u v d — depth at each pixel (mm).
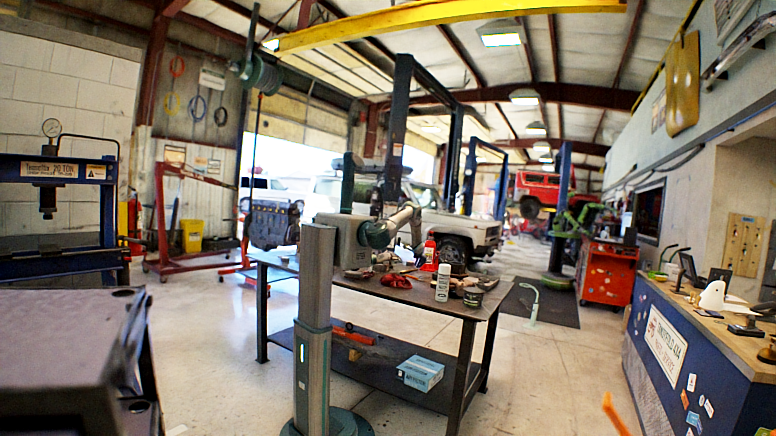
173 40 4989
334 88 8817
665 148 4115
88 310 609
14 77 1121
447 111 11960
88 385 370
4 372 318
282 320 3204
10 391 289
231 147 6521
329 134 9178
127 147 1852
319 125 8770
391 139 5489
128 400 807
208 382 1958
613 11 1689
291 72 7688
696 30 2702
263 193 14696
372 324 3394
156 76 4561
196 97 5584
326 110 8835
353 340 2523
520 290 5365
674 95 3222
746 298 2369
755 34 1473
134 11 4224
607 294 4371
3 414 278
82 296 672
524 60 7402
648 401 1742
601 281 4407
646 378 1896
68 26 3358
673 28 4340
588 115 10398
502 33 4381
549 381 2462
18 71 1131
